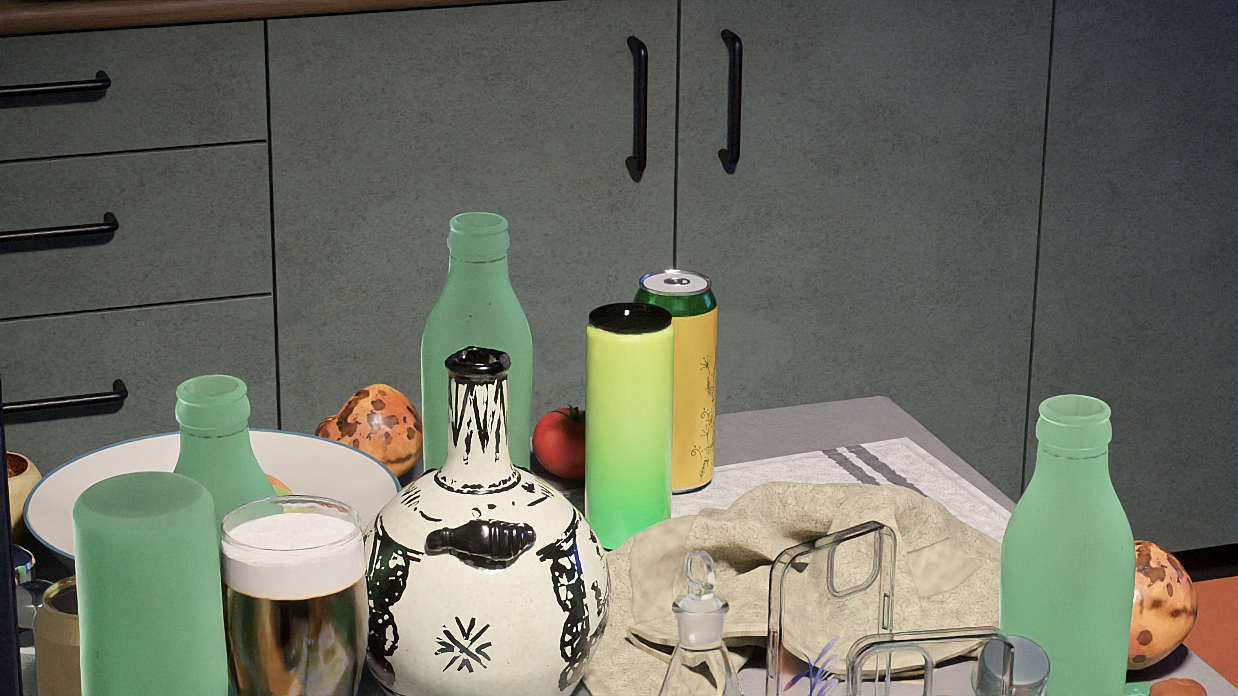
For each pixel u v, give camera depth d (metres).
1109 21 2.995
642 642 1.671
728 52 2.860
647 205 2.888
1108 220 3.078
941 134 2.974
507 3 2.765
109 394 2.724
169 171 2.708
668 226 2.904
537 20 2.781
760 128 2.901
